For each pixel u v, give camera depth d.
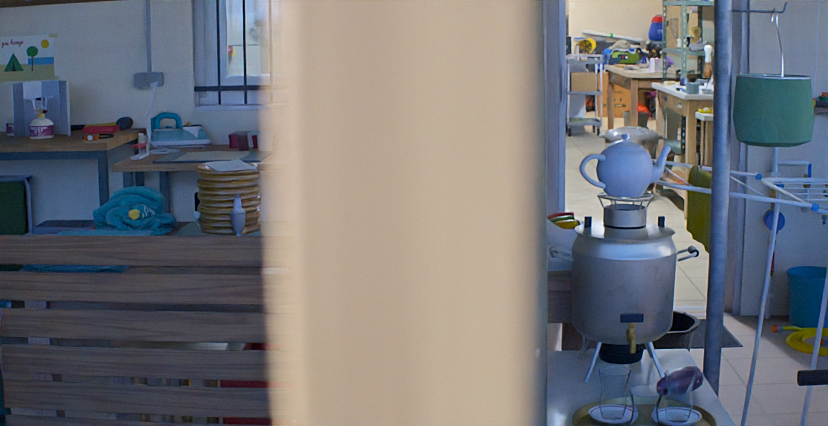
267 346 3.280
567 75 12.536
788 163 4.837
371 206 0.132
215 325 2.271
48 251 2.289
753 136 2.318
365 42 0.129
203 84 5.009
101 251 2.282
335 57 0.129
